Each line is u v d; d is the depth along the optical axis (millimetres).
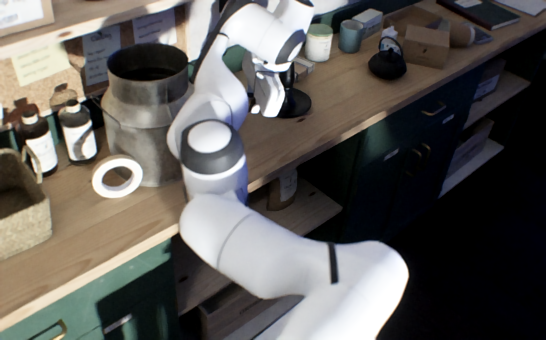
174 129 975
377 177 1932
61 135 1429
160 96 1204
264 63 1270
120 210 1273
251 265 793
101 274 1166
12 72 1246
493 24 2137
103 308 1251
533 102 3505
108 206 1280
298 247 796
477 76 2059
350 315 720
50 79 1325
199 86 1035
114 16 1114
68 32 1062
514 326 2186
